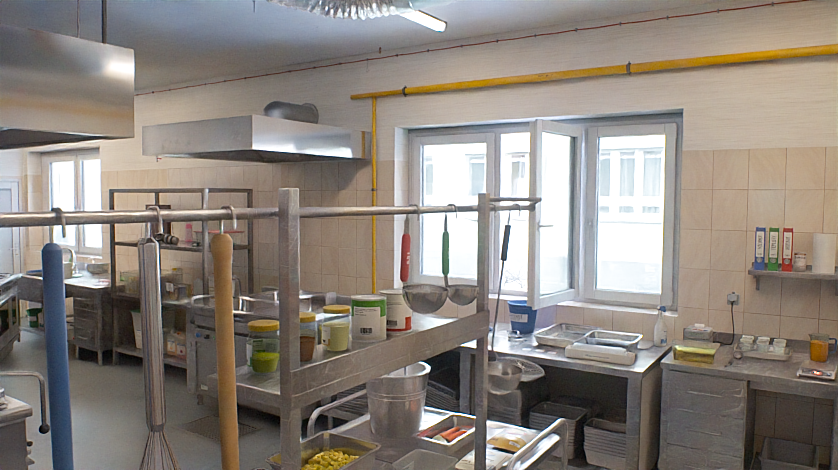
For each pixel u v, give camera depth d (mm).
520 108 4861
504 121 5055
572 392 4609
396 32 4939
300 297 5297
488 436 2580
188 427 4950
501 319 5027
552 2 4145
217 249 1166
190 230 6746
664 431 3685
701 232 4183
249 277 6305
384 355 1501
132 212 1003
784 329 3935
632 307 4633
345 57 5782
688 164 4209
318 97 5982
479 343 1950
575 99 4620
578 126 4817
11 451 2660
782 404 3957
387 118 5553
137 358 7044
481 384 1952
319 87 5970
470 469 2209
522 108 4852
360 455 2189
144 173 7552
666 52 4255
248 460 4331
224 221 6789
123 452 4427
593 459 3784
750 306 4038
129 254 7800
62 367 921
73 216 921
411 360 1599
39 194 9330
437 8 4303
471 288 1811
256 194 6497
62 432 922
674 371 3626
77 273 7860
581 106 4598
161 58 5857
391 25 4738
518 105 4869
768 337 3946
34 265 9172
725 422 3482
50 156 9163
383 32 4941
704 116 4143
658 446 4019
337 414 4791
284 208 1229
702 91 4142
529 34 4792
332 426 4891
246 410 5361
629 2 4119
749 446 3750
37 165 9292
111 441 4624
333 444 2252
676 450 3634
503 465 2296
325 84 5927
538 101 4778
